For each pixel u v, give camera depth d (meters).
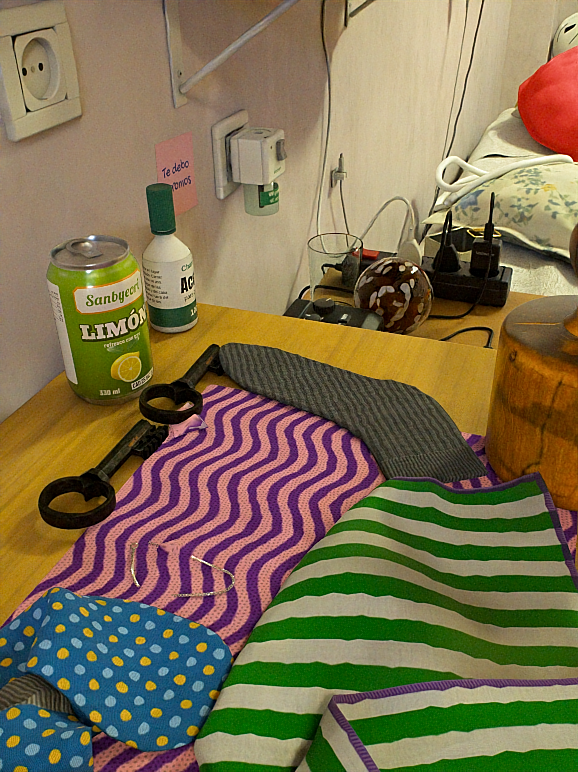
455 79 2.172
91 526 0.462
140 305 0.548
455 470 0.494
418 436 0.526
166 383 0.599
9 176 0.544
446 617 0.380
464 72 2.295
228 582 0.422
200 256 0.851
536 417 0.443
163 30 0.699
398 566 0.399
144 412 0.544
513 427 0.461
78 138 0.610
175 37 0.712
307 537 0.451
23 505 0.480
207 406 0.569
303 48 1.032
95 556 0.441
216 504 0.476
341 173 1.243
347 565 0.395
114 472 0.496
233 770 0.319
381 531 0.427
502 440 0.476
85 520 0.450
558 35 3.094
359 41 1.262
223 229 0.895
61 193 0.602
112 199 0.670
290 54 0.993
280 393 0.575
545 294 1.377
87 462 0.516
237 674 0.355
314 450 0.521
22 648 0.383
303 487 0.488
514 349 0.448
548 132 2.187
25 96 0.531
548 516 0.454
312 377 0.595
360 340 0.652
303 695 0.348
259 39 0.896
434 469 0.496
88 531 0.458
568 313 0.468
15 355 0.584
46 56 0.555
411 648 0.362
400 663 0.357
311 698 0.347
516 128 2.439
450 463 0.501
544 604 0.403
